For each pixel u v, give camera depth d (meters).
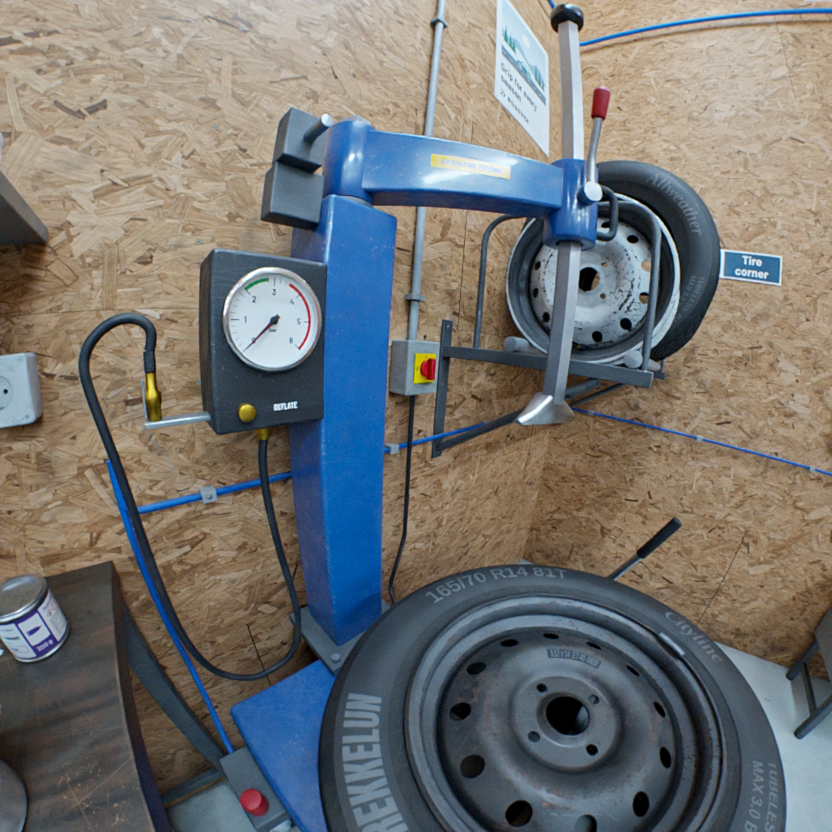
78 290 0.255
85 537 0.310
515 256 0.689
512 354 0.667
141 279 0.314
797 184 0.598
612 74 0.923
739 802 0.112
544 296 0.673
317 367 0.374
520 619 0.441
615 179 0.625
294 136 0.274
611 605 0.422
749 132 0.651
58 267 0.227
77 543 0.300
